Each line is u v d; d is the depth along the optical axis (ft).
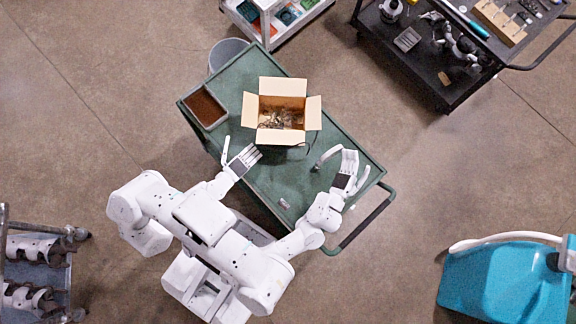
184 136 8.340
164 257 7.707
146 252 3.934
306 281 7.685
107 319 7.391
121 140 8.272
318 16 9.183
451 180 8.297
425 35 8.212
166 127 8.377
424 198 8.180
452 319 7.600
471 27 6.145
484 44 6.094
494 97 8.814
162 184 3.365
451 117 8.657
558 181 8.371
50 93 8.481
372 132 8.507
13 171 8.031
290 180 5.322
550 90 8.905
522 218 8.144
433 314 7.611
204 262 4.499
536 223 8.128
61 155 8.148
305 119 4.977
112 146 8.233
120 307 7.452
